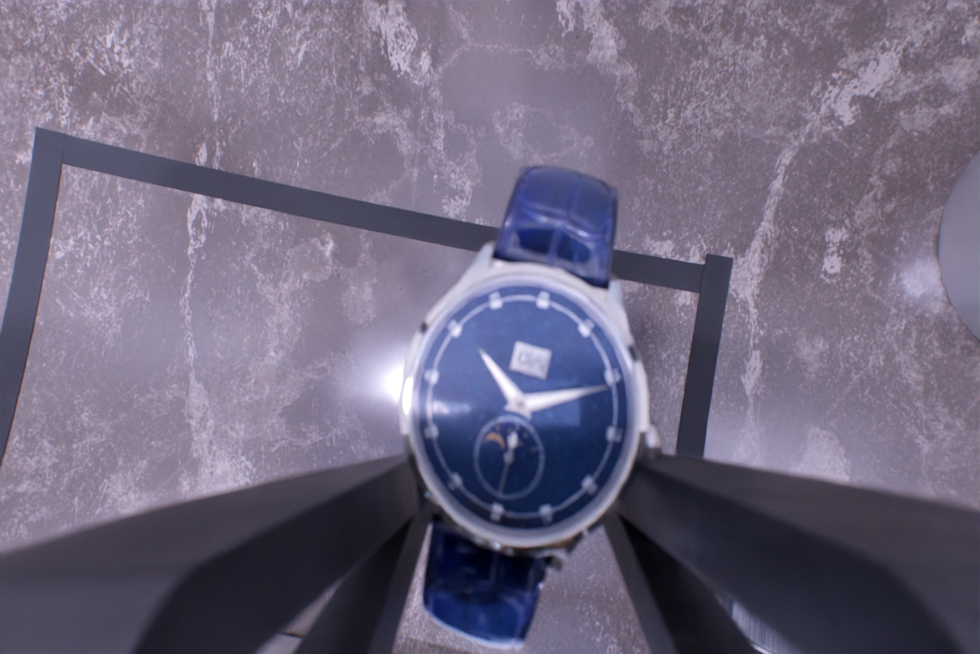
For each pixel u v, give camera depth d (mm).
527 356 81
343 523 62
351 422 247
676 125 244
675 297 241
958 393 233
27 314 256
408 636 241
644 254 242
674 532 66
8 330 256
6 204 259
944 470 232
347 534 63
